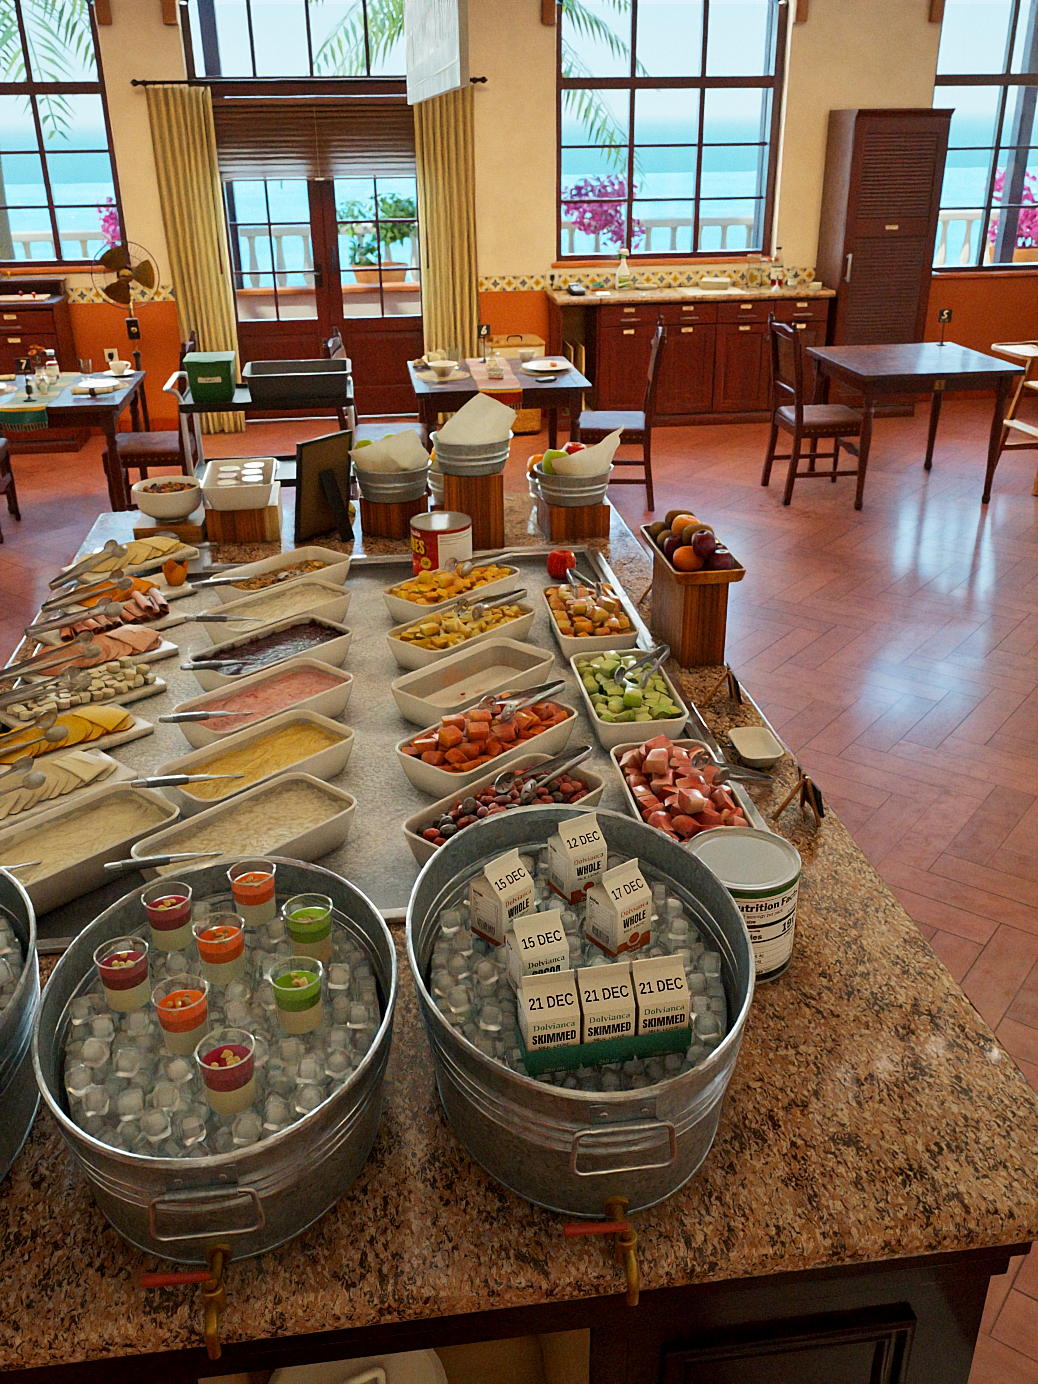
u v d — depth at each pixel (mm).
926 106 8414
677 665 2541
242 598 2756
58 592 2990
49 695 2343
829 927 1707
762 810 2000
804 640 5034
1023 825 3692
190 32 7737
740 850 1617
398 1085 1435
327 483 3291
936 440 8166
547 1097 1164
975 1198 1274
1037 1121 1371
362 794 2088
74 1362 1160
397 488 3290
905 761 4071
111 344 8360
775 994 1577
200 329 8283
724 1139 1353
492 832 1608
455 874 1565
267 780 1997
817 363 7088
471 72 7949
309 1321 1175
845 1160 1323
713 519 6592
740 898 1536
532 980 1235
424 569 3015
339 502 3318
